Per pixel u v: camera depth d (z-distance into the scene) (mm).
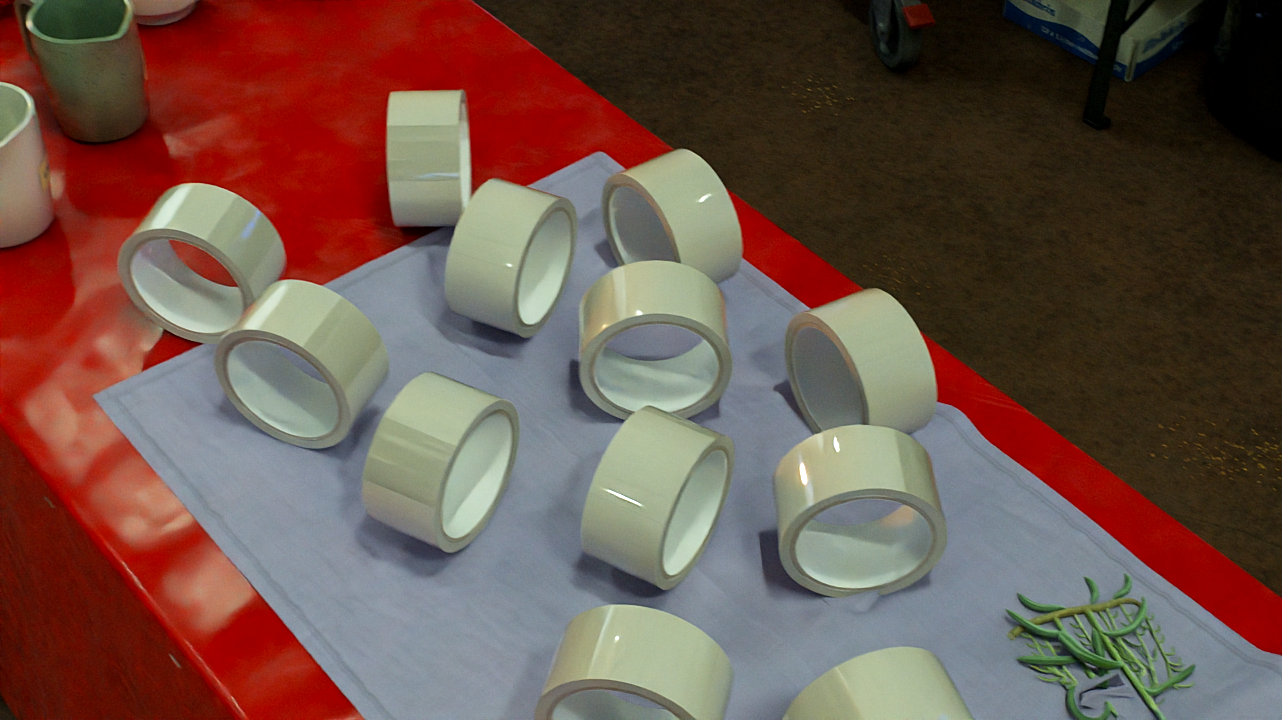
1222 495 2153
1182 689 1027
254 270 1173
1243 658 1043
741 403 1183
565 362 1208
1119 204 2536
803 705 925
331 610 1059
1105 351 2325
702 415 1175
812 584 1059
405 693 1018
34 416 1168
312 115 1398
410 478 1033
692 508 1093
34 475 1149
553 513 1114
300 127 1387
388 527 1104
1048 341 2337
